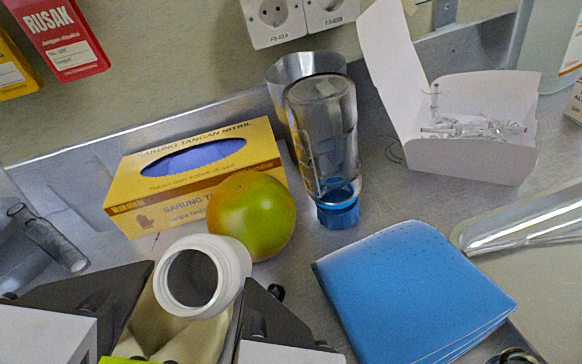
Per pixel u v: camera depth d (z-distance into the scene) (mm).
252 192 312
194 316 157
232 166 404
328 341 279
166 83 475
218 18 441
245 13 411
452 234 311
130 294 145
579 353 235
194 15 432
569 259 290
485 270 298
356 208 364
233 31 456
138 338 298
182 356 275
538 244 307
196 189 405
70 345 101
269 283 336
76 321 108
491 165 359
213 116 493
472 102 478
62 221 500
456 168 386
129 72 453
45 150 487
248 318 138
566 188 326
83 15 400
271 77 442
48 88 438
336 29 493
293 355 118
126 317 149
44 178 482
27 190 486
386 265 285
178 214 424
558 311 259
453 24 529
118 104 474
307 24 439
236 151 429
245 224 303
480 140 339
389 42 401
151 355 281
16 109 443
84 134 488
